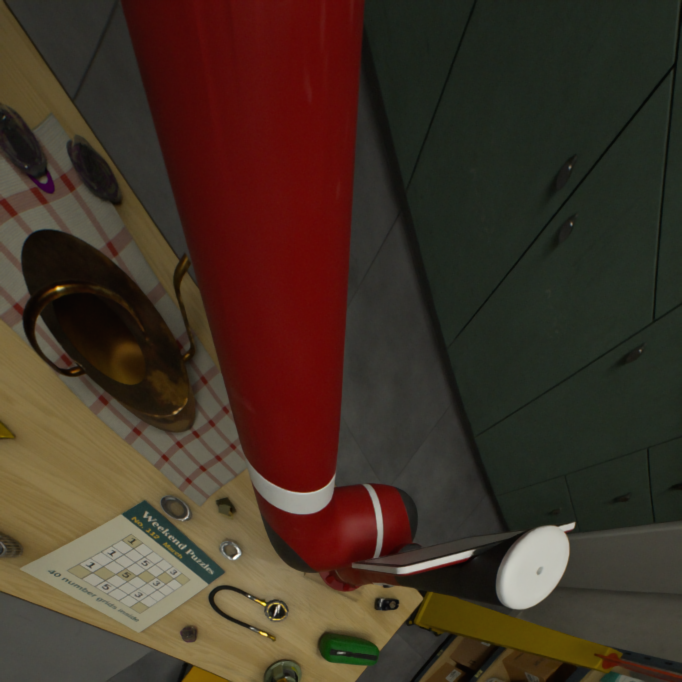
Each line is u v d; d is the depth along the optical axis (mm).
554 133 904
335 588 792
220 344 200
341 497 381
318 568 418
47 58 925
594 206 922
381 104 1142
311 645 845
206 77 135
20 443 529
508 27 881
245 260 161
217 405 593
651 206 879
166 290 542
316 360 191
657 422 1115
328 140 141
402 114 1066
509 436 1414
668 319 963
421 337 1378
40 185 487
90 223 506
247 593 702
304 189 146
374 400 1363
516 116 928
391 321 1312
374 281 1255
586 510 1472
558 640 1091
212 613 699
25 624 803
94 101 954
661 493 1265
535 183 959
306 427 222
